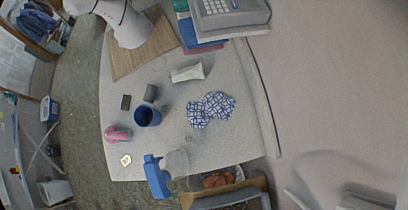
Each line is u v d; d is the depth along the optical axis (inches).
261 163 23.26
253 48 16.71
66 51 61.43
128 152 17.85
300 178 10.91
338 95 5.87
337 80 5.74
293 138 11.93
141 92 19.50
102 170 48.01
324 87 6.99
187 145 18.11
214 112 18.26
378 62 2.66
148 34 20.79
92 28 63.56
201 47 19.94
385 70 2.34
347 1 3.08
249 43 17.46
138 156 17.77
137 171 17.34
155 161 9.03
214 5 9.50
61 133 50.71
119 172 17.21
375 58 2.79
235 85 19.58
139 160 17.66
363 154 3.97
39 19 27.84
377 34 2.22
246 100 19.18
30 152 27.38
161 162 17.65
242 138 18.23
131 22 16.22
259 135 18.27
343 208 3.59
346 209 3.35
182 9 19.18
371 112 3.54
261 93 16.11
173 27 21.62
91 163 48.40
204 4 9.55
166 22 21.46
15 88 34.59
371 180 2.95
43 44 42.68
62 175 45.61
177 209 45.59
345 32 4.14
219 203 16.69
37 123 38.78
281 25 9.61
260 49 14.90
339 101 5.86
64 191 37.91
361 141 4.22
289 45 9.55
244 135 18.30
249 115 18.79
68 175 46.04
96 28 63.23
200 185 45.20
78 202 42.94
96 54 59.12
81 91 55.22
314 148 8.77
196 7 9.69
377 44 2.42
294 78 10.17
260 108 16.97
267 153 17.13
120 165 17.44
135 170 17.36
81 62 58.68
